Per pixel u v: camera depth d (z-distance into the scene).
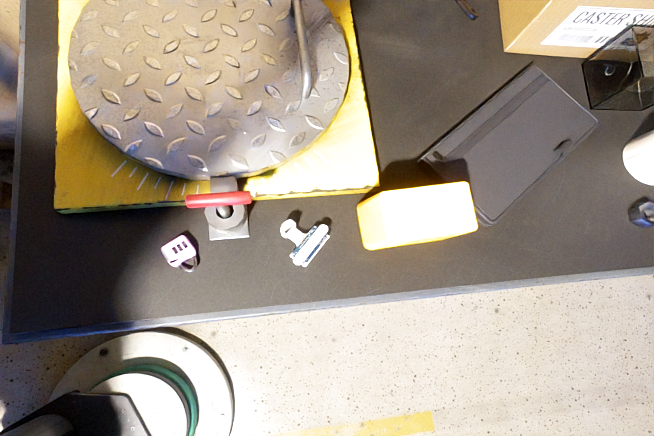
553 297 1.285
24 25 0.478
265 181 0.440
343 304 0.441
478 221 0.477
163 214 0.438
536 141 0.495
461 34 0.544
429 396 1.167
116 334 1.112
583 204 0.501
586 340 1.263
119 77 0.429
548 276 0.472
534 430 1.178
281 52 0.459
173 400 0.962
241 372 1.125
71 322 0.402
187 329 1.136
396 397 1.156
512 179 0.478
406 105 0.507
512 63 0.542
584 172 0.513
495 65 0.538
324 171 0.451
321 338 1.172
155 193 0.423
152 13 0.452
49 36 0.474
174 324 0.417
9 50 0.780
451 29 0.544
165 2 0.457
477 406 1.176
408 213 0.387
